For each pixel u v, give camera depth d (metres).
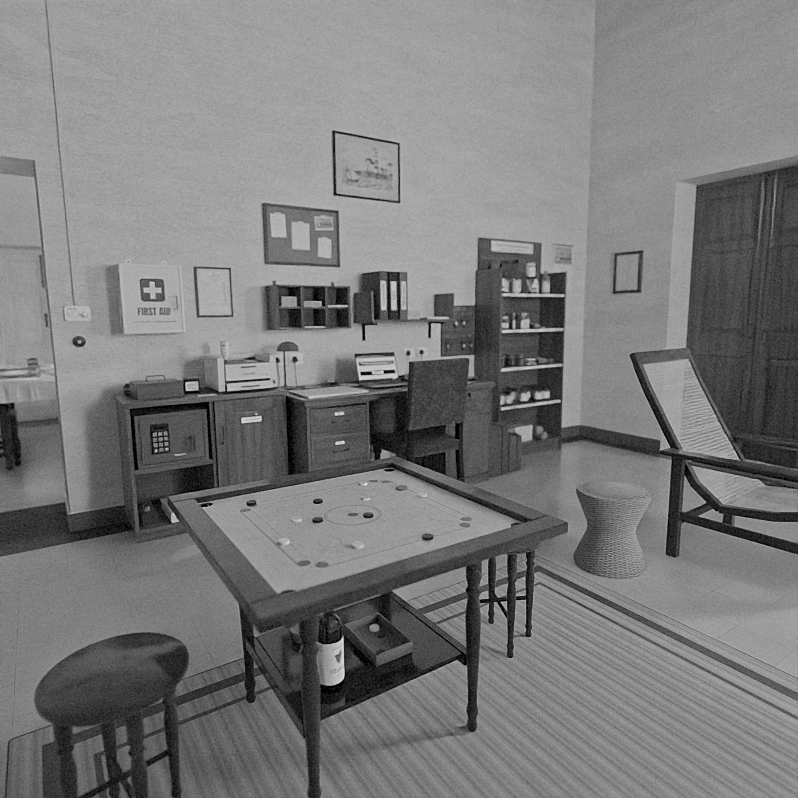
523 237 5.006
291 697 1.479
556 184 5.158
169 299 3.302
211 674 1.952
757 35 4.080
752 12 4.094
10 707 1.805
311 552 1.394
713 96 4.372
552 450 5.104
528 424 5.038
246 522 1.600
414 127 4.250
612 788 1.469
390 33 4.047
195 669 1.990
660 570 2.716
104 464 3.339
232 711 1.768
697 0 4.409
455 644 1.709
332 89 3.854
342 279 4.065
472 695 1.653
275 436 3.421
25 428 6.354
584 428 5.685
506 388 5.070
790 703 1.780
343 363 4.150
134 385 3.073
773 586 2.548
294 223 3.798
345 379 4.175
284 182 3.744
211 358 3.345
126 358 3.338
